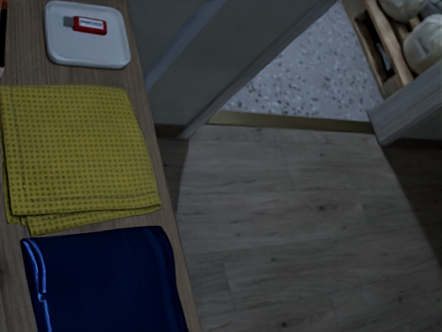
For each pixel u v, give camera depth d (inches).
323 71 97.29
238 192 74.97
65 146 21.94
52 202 20.59
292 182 81.21
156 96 62.87
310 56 97.15
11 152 20.50
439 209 99.48
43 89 22.40
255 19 53.59
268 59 60.41
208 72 60.87
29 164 20.73
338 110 94.70
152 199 22.92
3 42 22.27
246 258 71.00
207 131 76.65
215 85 63.94
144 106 25.27
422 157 103.44
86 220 21.13
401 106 92.82
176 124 70.66
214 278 67.16
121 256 20.65
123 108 24.24
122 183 22.65
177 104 65.89
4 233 19.30
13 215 19.73
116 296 20.37
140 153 23.69
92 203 21.49
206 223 70.04
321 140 88.78
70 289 19.36
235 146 78.23
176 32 52.44
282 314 70.17
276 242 74.78
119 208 22.06
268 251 73.39
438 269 91.88
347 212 84.92
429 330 84.14
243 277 69.48
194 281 65.50
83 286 19.68
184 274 22.67
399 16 107.13
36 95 22.10
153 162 24.24
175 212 68.29
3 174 20.18
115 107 24.05
